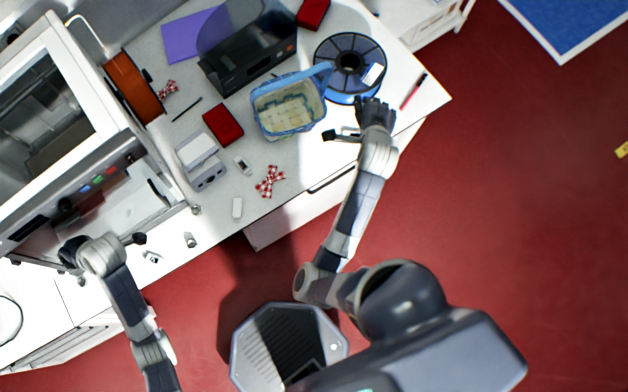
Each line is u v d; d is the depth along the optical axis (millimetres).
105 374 2128
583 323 1072
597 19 1006
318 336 1440
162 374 784
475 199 1350
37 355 1697
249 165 1020
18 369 1758
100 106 704
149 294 2055
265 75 1013
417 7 1205
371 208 646
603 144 1038
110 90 795
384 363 392
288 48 928
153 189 826
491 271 1301
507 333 1245
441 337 363
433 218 1440
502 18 1269
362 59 831
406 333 402
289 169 968
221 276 1887
